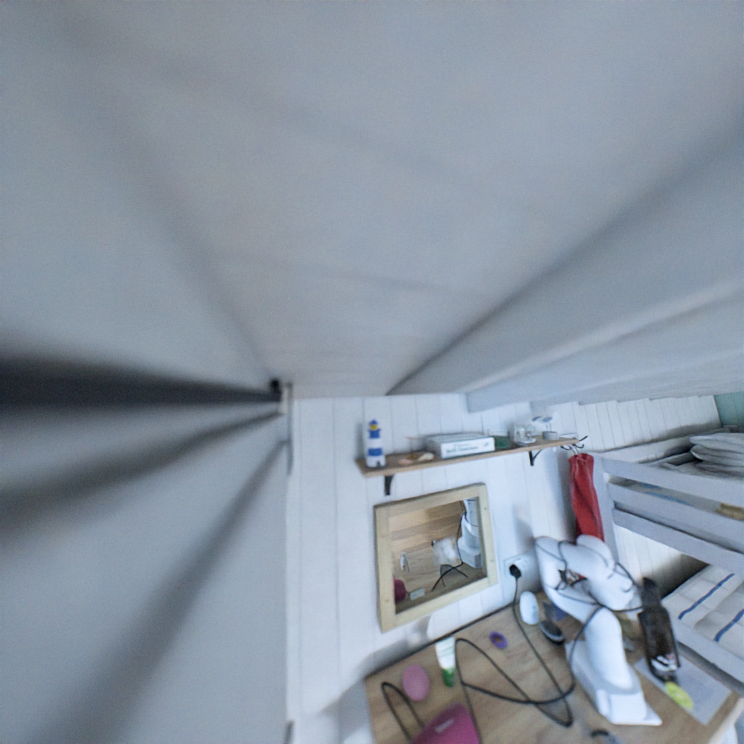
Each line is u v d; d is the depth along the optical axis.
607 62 0.106
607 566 0.630
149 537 0.087
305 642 0.618
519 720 0.550
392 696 0.602
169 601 0.095
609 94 0.117
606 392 0.794
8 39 0.077
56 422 0.062
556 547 0.684
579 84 0.112
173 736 0.073
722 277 0.144
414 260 0.212
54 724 0.055
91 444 0.105
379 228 0.176
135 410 0.090
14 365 0.053
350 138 0.124
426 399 0.878
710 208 0.148
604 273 0.201
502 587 0.863
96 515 0.067
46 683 0.053
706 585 1.077
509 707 0.574
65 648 0.057
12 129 0.078
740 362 0.546
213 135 0.116
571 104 0.119
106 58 0.091
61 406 0.063
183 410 0.124
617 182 0.161
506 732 0.532
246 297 0.236
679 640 0.896
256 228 0.166
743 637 0.847
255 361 0.397
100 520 0.067
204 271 0.198
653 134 0.135
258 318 0.274
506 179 0.151
